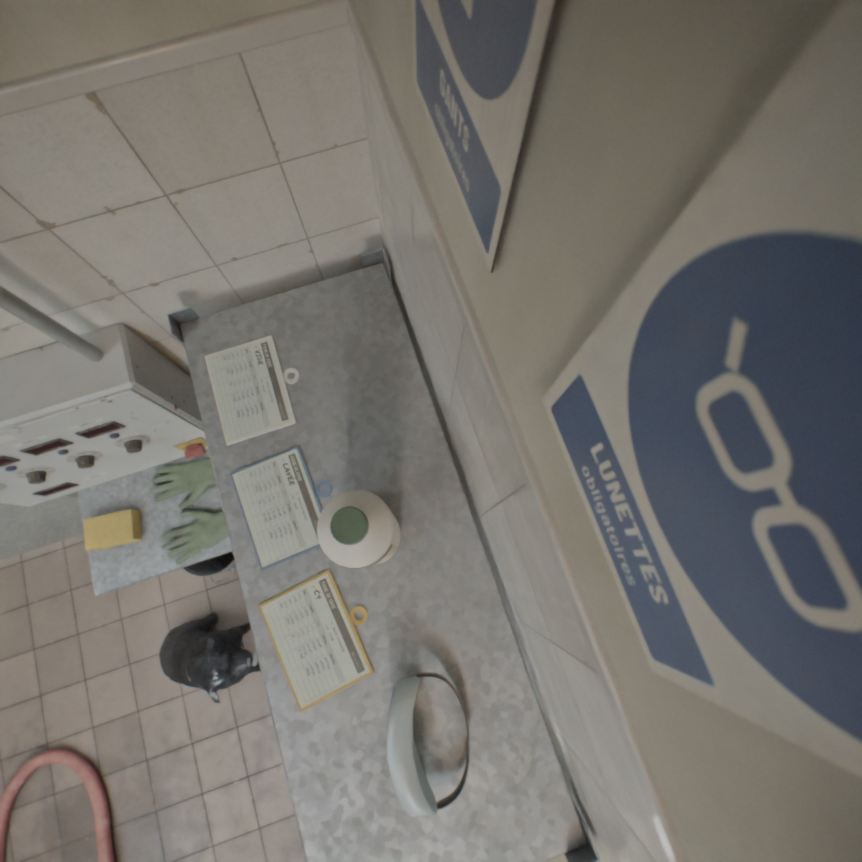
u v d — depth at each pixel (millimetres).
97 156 542
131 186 590
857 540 111
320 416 755
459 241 378
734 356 130
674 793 298
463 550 708
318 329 788
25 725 2144
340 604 688
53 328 693
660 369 164
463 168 296
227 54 484
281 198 683
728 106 115
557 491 336
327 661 671
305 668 669
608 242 181
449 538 712
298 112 571
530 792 638
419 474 734
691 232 131
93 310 770
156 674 2190
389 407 758
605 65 152
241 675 1773
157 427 958
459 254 390
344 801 636
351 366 773
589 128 171
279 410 754
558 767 644
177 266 740
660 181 145
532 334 288
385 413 756
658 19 127
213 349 781
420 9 282
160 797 2080
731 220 117
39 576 2288
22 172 531
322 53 517
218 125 554
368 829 629
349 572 702
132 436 957
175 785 2090
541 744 650
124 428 915
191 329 789
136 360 825
